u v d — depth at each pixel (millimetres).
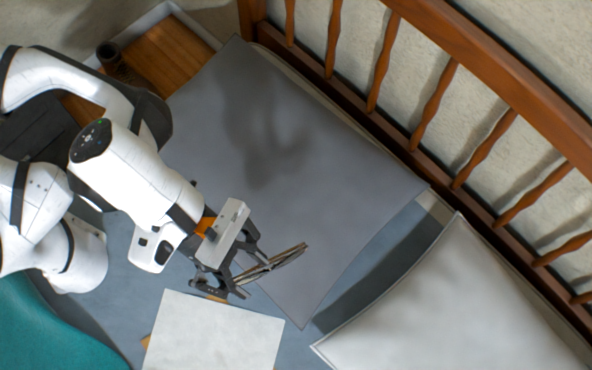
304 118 1113
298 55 1363
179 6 1952
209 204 1061
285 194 1049
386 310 999
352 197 1058
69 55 1783
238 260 1056
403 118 1289
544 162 954
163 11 2002
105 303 1106
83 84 680
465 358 928
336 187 1058
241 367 1052
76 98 1899
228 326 1084
